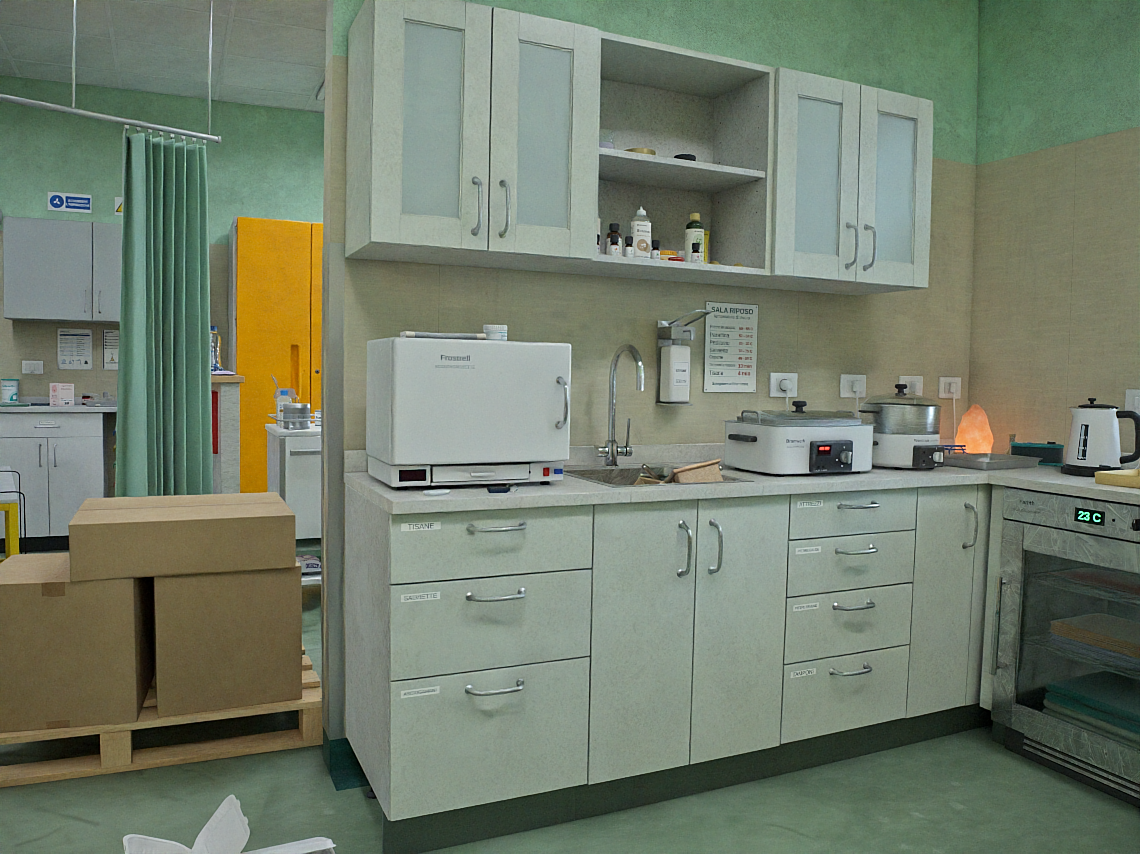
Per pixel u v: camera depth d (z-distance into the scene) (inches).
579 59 89.65
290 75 211.90
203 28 182.02
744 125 105.29
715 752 91.14
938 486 102.56
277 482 161.14
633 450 109.24
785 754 98.63
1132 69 109.87
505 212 87.28
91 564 92.73
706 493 87.61
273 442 166.79
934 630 103.78
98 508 101.51
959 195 131.56
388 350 79.43
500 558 79.61
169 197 136.55
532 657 81.55
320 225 217.43
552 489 83.73
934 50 127.93
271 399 215.01
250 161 236.22
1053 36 120.11
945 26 128.64
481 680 79.53
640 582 86.00
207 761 98.63
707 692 90.22
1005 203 128.02
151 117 225.13
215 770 96.45
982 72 131.26
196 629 98.07
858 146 105.88
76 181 218.72
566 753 83.68
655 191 108.29
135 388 134.25
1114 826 86.40
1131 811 89.47
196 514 99.91
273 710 101.50
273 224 212.69
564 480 91.05
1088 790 94.42
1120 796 92.05
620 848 82.45
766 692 93.50
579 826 86.47
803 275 103.43
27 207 214.43
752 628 92.16
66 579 93.07
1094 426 103.03
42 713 92.16
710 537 89.18
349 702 93.26
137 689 95.91
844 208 105.49
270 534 100.43
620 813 89.25
